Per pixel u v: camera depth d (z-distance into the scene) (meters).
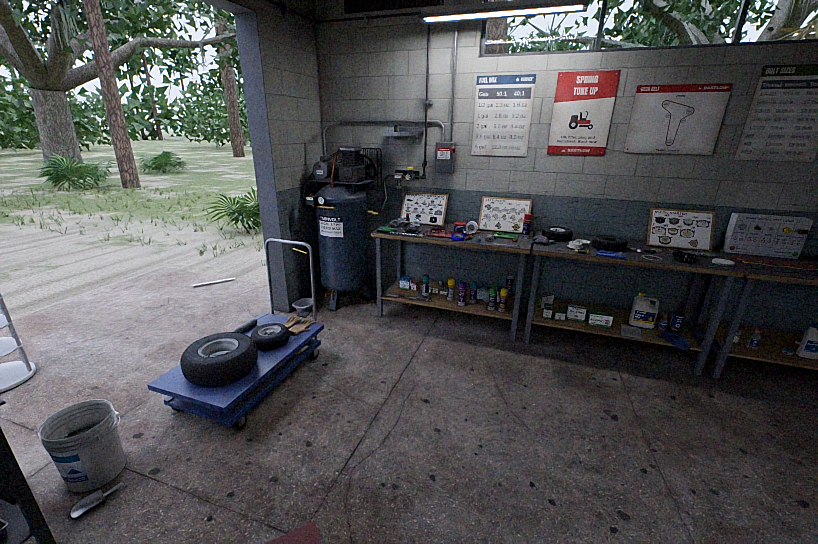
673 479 2.083
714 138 2.934
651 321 3.182
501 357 3.183
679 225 3.139
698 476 2.104
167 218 7.487
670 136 3.022
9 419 2.443
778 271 2.631
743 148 2.896
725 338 2.847
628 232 3.360
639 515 1.885
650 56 2.901
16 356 3.107
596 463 2.177
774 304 3.174
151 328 3.565
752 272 2.616
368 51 3.582
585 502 1.947
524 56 3.175
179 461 2.153
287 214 3.658
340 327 3.628
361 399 2.666
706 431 2.422
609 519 1.863
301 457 2.190
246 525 1.812
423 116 3.614
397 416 2.513
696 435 2.389
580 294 3.683
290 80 3.440
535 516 1.873
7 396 2.649
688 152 3.018
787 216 2.923
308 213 3.985
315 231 4.155
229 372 2.321
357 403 2.627
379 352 3.230
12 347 2.757
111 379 2.842
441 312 3.953
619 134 3.136
